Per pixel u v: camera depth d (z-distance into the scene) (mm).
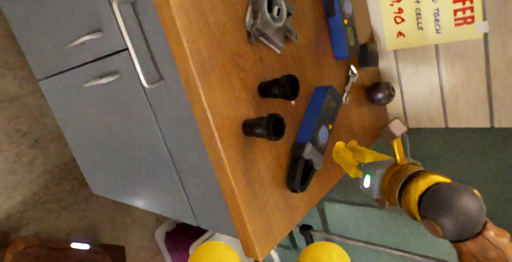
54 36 834
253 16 583
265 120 539
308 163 685
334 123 719
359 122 872
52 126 1185
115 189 1015
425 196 437
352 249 1357
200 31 518
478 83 809
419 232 1125
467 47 792
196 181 689
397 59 914
